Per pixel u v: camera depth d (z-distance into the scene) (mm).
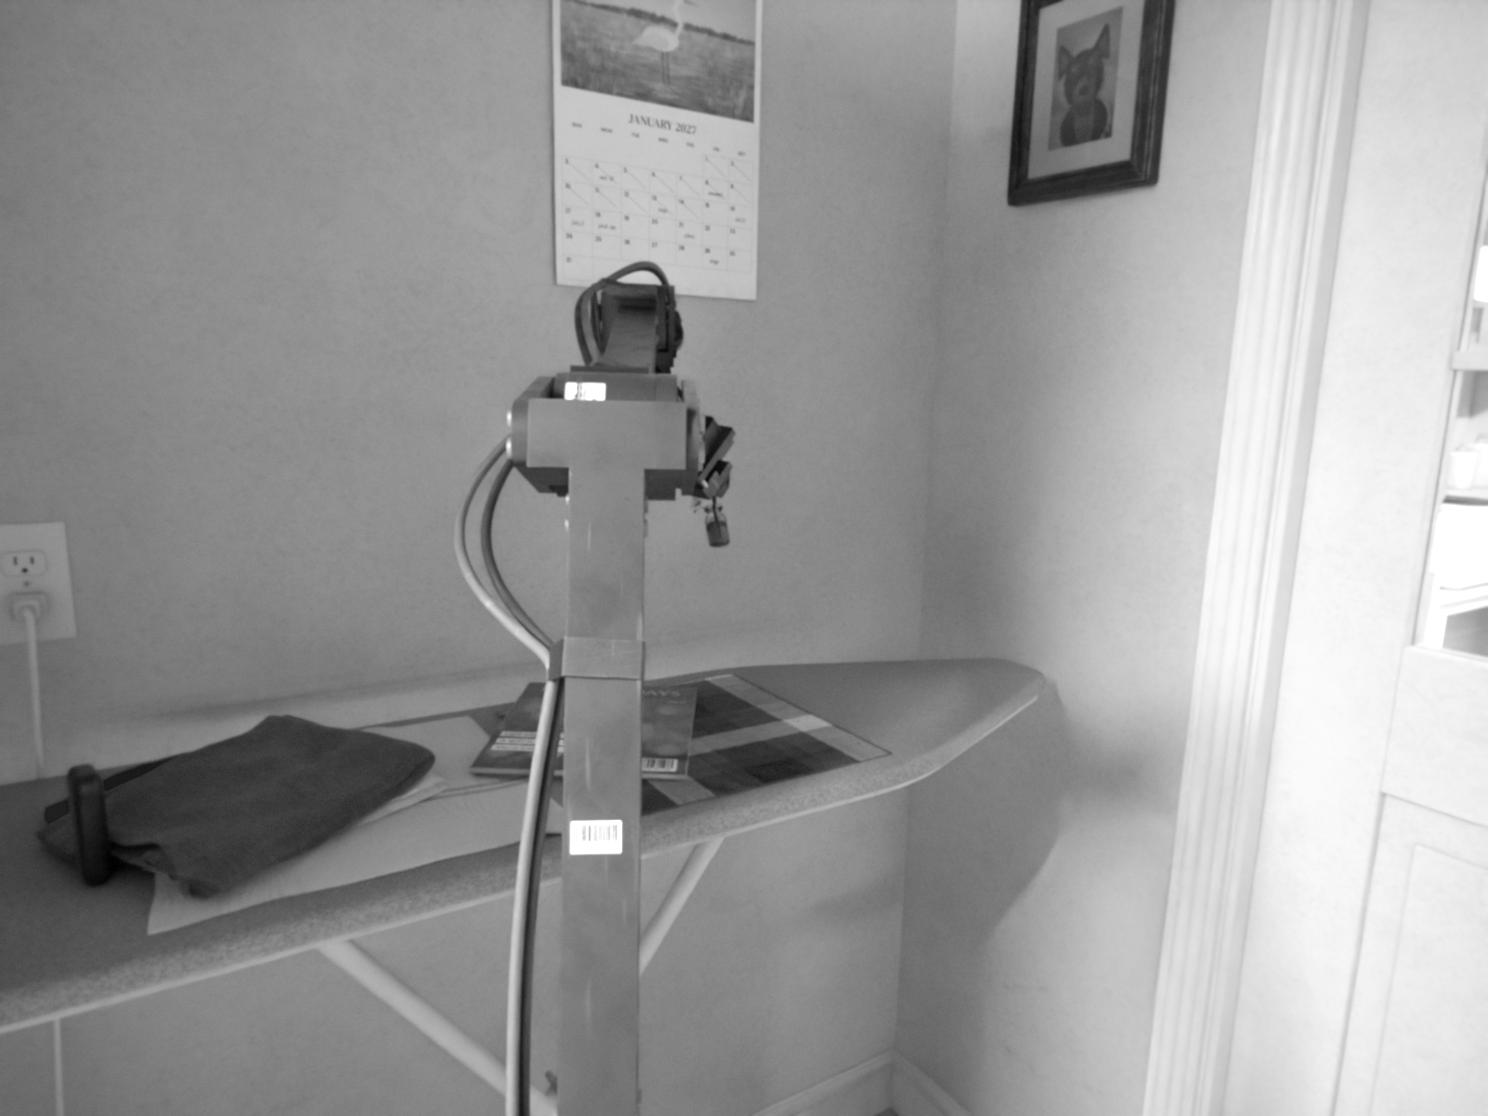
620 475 421
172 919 671
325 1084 1161
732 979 1484
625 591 417
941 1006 1605
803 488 1399
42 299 888
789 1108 1581
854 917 1606
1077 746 1330
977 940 1522
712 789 907
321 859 759
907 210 1416
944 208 1453
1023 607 1390
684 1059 1459
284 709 1064
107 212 904
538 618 1209
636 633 415
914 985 1658
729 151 1235
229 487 998
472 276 1095
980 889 1507
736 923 1469
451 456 1116
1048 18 1255
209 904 691
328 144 994
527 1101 436
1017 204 1319
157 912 678
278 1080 1129
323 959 1134
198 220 944
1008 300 1368
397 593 1109
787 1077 1585
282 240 986
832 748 1016
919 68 1384
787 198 1302
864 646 1516
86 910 680
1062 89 1246
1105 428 1252
